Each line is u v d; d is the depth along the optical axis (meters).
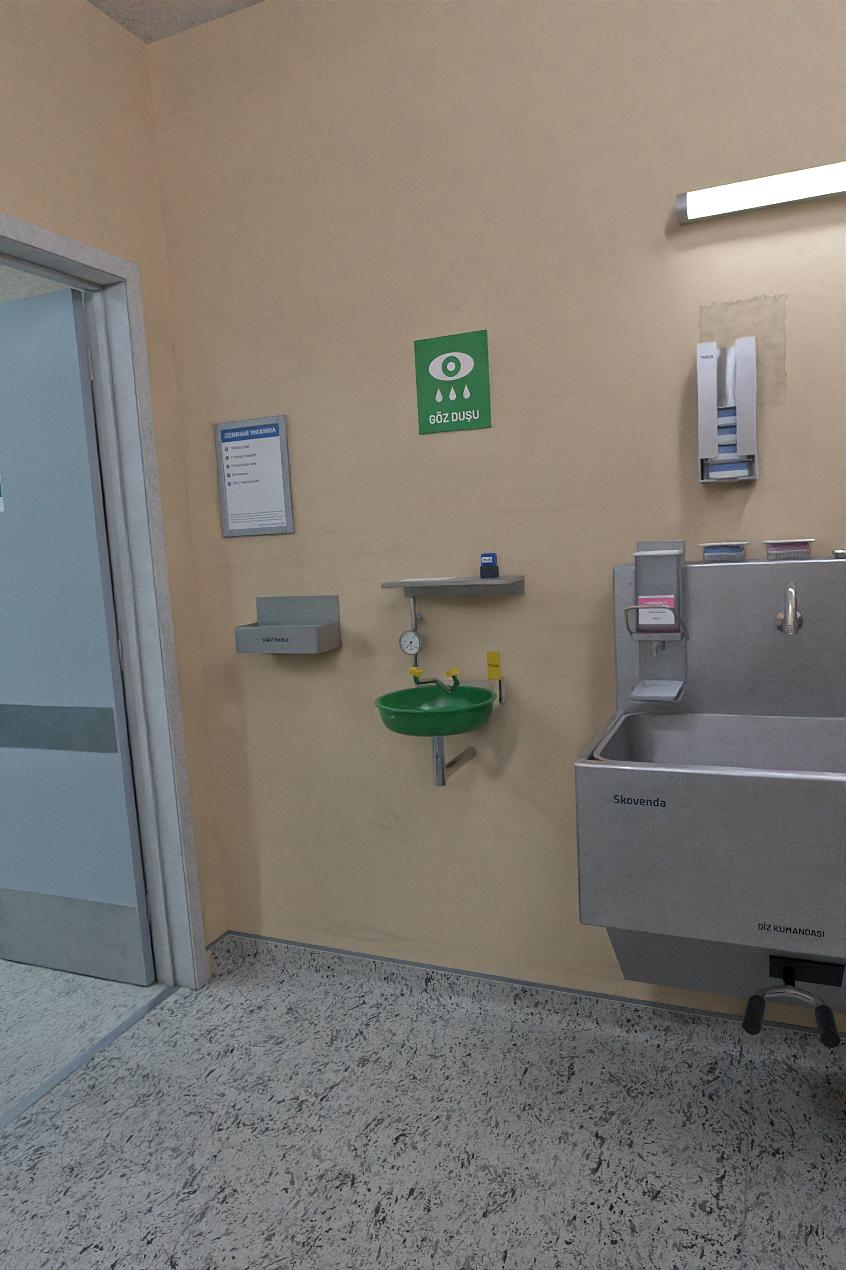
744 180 1.793
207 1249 1.592
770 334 1.819
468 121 2.009
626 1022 2.189
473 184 2.027
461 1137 1.856
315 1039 2.255
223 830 2.640
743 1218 1.590
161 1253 1.588
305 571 2.379
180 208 2.367
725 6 1.757
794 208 1.764
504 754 2.218
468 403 2.110
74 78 2.088
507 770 2.221
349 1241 1.594
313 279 2.235
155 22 2.233
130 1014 2.424
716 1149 1.773
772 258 1.795
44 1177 1.799
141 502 2.345
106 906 2.570
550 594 2.103
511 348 2.050
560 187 1.948
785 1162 1.723
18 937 2.738
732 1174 1.701
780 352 1.816
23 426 2.411
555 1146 1.812
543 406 2.040
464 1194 1.694
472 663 2.216
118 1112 2.000
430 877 2.364
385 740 2.356
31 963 2.735
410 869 2.386
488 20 1.955
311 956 2.571
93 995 2.538
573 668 2.108
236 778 2.588
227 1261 1.563
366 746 2.384
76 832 2.571
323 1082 2.073
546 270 1.989
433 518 2.199
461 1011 2.348
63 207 2.060
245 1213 1.675
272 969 2.627
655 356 1.920
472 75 1.989
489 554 2.065
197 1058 2.198
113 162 2.216
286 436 2.331
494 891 2.290
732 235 1.819
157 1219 1.671
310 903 2.546
